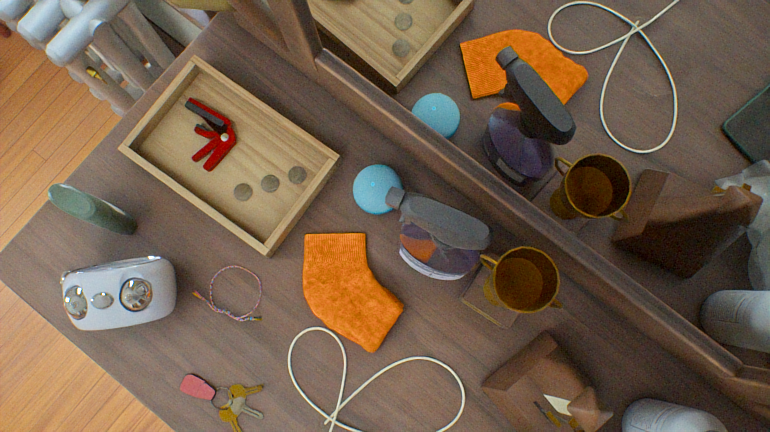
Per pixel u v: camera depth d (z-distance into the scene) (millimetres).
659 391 808
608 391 807
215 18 895
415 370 811
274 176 843
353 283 812
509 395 733
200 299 825
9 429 1618
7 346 1654
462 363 813
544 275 681
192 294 826
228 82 841
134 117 869
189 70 844
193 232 841
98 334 817
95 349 813
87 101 1774
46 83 1783
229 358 812
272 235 805
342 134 866
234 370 810
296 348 815
